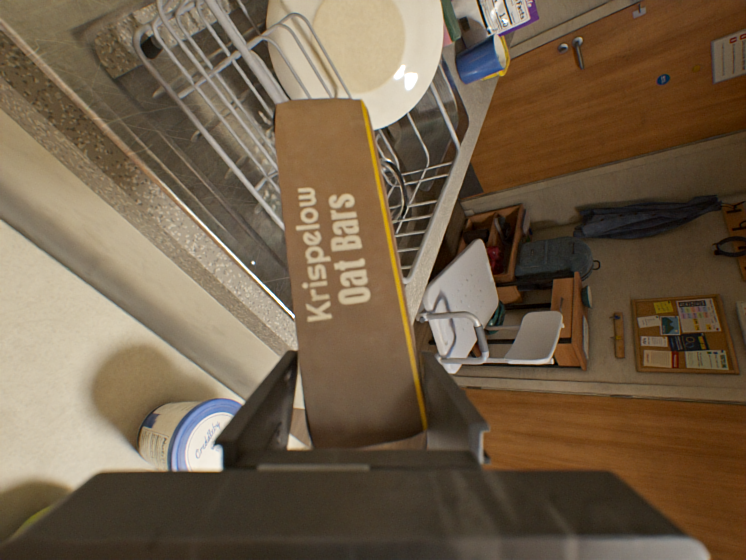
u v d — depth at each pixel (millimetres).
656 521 58
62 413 399
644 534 55
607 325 2219
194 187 360
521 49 2199
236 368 555
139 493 63
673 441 1696
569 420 1976
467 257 1864
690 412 1736
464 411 95
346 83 419
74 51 295
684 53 1975
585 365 2074
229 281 379
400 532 55
